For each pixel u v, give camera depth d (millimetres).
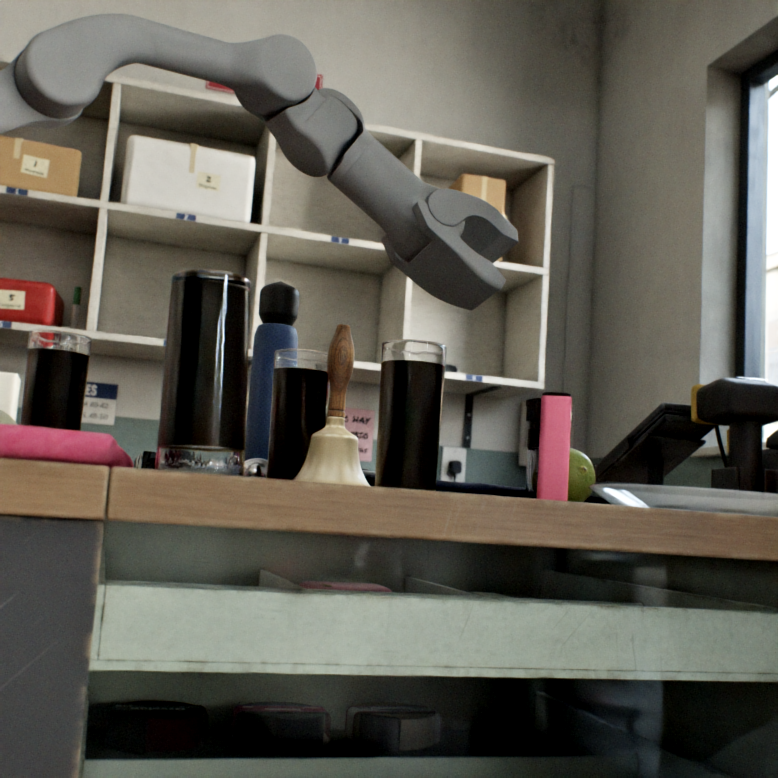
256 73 926
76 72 814
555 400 849
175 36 890
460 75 3010
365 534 610
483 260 995
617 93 3034
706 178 2522
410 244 1008
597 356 2983
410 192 988
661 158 2738
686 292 2547
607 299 2959
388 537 616
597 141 3132
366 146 979
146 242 2657
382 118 2915
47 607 558
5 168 2325
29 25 2634
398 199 985
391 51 2948
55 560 562
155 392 2628
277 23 2848
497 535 636
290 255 2701
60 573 562
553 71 3112
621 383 2825
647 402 2677
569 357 3017
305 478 865
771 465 1194
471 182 2739
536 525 645
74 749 554
